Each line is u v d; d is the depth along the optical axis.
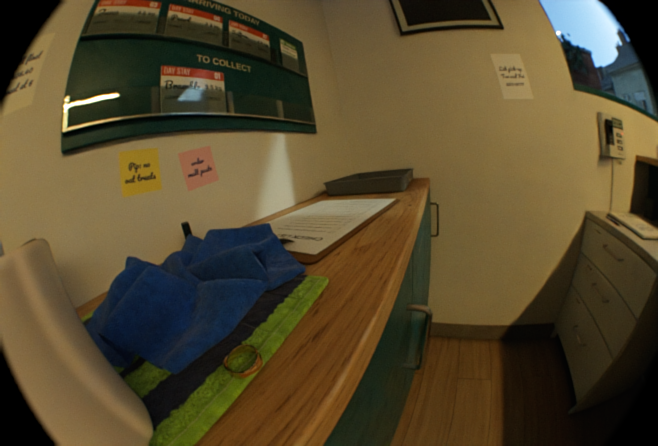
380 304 0.139
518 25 0.358
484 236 0.781
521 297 0.744
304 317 0.137
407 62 0.692
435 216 0.868
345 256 0.223
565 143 0.462
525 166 0.604
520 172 0.623
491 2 0.358
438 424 0.539
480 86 0.590
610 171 0.329
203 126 0.335
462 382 0.698
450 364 0.824
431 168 0.813
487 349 0.819
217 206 0.394
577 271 0.522
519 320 0.769
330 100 0.804
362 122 0.883
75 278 0.143
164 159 0.285
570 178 0.491
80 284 0.149
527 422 0.334
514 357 0.689
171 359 0.081
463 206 0.794
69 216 0.139
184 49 0.253
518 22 0.349
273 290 0.167
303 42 0.614
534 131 0.534
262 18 0.422
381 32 0.677
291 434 0.058
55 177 0.109
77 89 0.099
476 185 0.740
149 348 0.090
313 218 0.393
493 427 0.411
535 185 0.601
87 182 0.164
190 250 0.207
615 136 0.241
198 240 0.222
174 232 0.311
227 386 0.078
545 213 0.603
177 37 0.222
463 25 0.491
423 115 0.752
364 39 0.724
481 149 0.683
